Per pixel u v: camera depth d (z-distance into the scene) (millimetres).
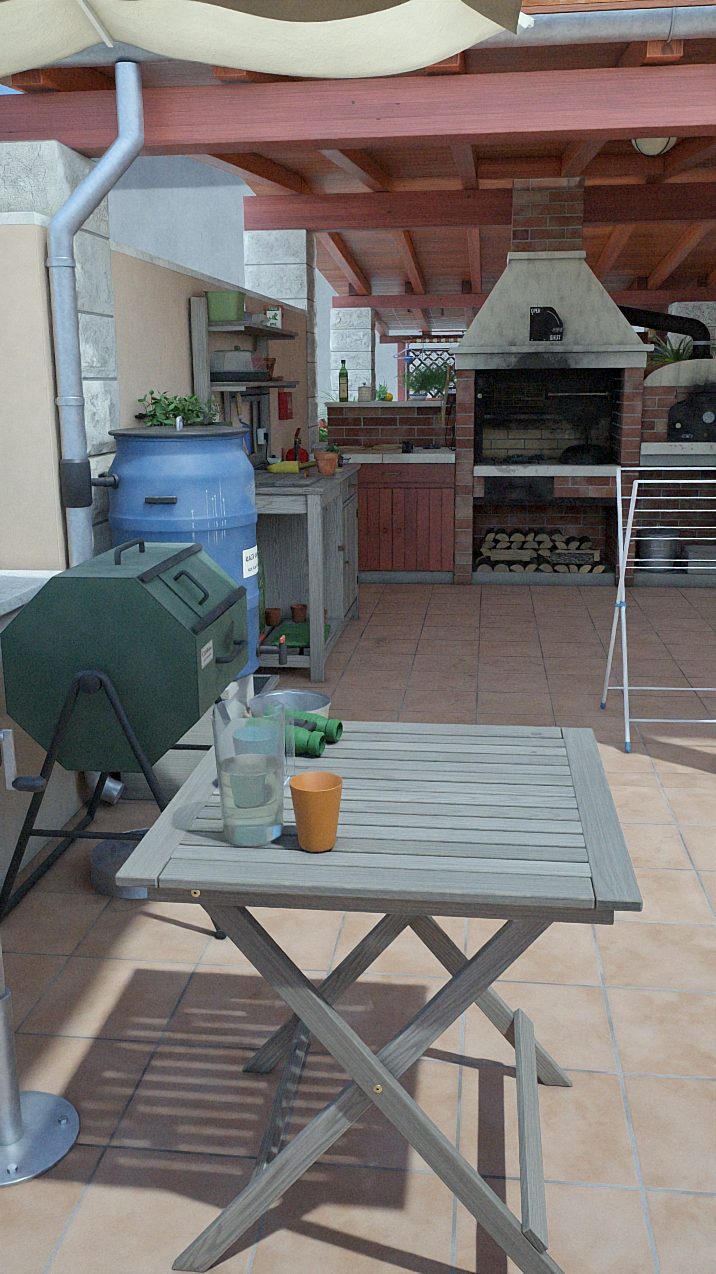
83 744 2712
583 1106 2079
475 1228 1784
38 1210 1832
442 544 7264
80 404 3262
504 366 6940
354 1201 1845
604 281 11839
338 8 2168
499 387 7395
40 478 3291
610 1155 1948
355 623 6188
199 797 1729
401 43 2268
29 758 3149
